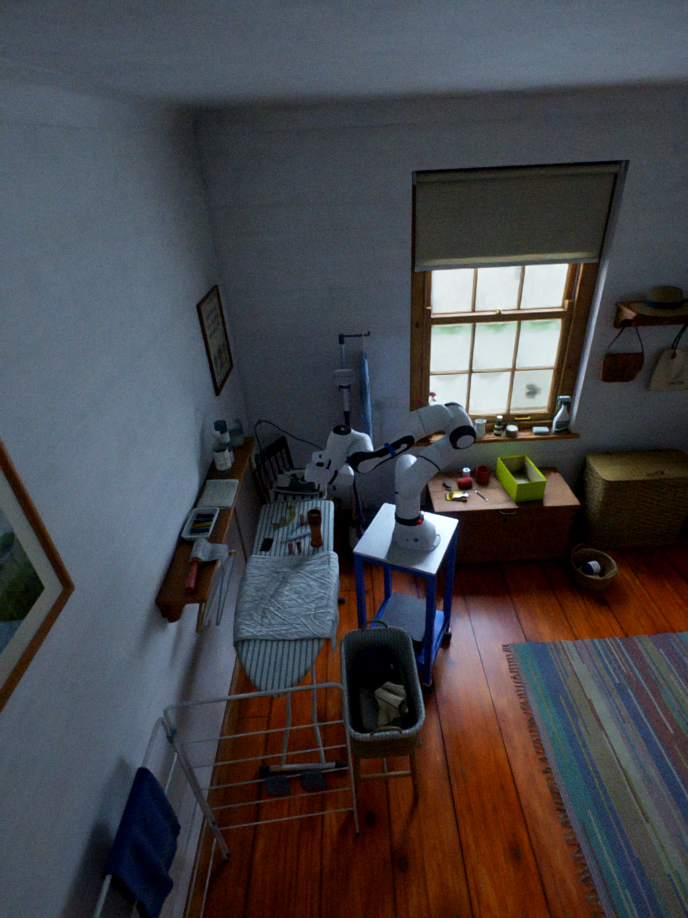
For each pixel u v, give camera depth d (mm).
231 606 2609
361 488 3568
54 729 1106
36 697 1052
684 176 2552
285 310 2867
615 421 3327
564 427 3335
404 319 2915
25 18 669
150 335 1744
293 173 2497
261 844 2072
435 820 2115
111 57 961
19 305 1061
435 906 1880
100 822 1271
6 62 931
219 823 2143
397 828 2097
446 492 3229
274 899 1919
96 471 1338
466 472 3291
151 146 1846
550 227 2727
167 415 1863
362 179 2520
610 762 2272
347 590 3219
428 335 3082
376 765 2312
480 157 2482
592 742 2350
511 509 3070
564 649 2776
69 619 1182
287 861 2019
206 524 1971
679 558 3328
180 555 1847
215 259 2658
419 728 1809
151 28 758
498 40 993
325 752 2371
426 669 2485
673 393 3226
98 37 796
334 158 2467
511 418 3417
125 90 1432
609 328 2979
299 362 3041
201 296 2370
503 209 2673
